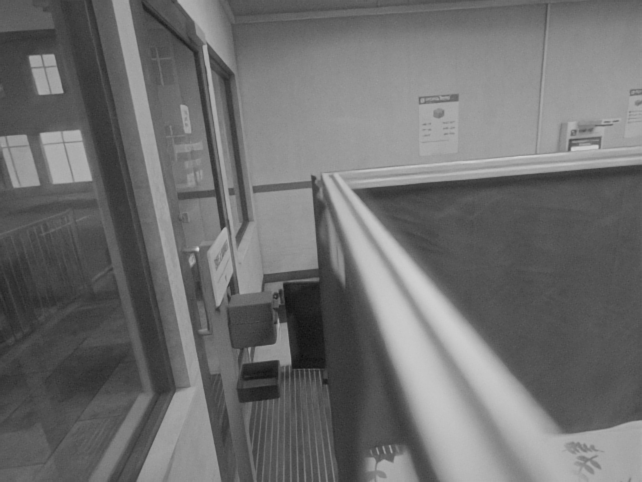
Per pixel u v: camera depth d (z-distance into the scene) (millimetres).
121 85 1011
